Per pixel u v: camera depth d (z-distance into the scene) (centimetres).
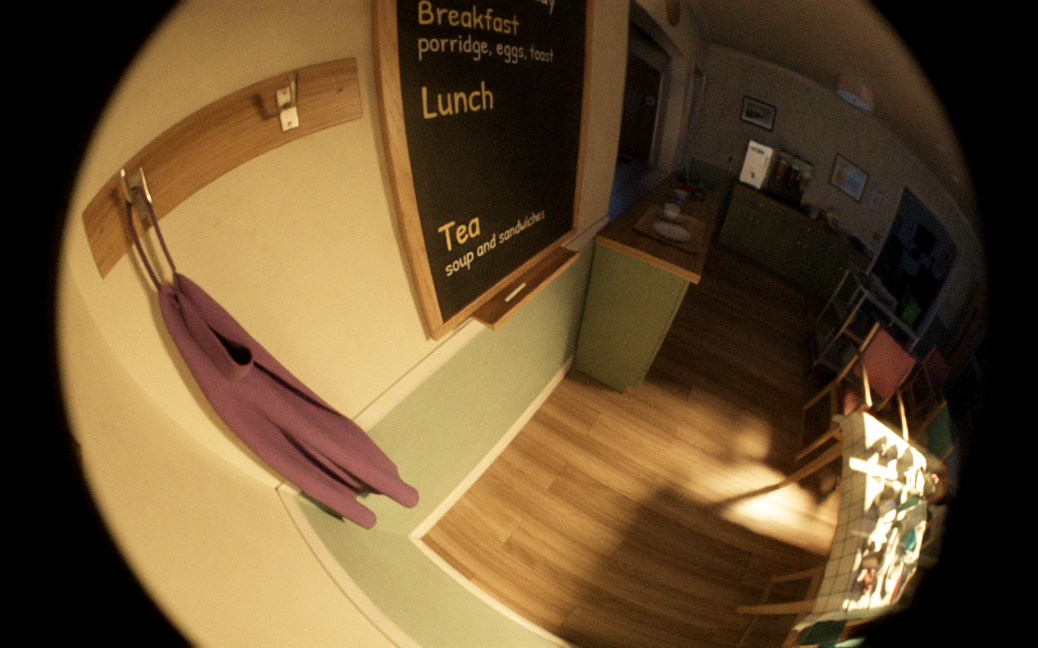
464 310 64.2
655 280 110.4
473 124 43.2
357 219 36.4
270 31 11.2
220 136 13.9
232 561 11.0
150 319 13.0
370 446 54.6
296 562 22.6
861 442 53.1
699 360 180.1
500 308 68.7
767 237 257.8
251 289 26.2
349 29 19.0
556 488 124.0
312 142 25.2
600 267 124.2
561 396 163.1
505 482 126.3
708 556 88.3
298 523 32.5
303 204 28.4
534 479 127.6
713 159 285.1
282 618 9.8
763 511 98.0
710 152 282.2
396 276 47.4
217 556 9.3
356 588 27.8
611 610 76.6
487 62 37.4
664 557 93.0
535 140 58.5
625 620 71.6
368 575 38.0
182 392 18.5
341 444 40.2
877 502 28.7
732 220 278.6
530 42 41.0
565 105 60.3
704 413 149.9
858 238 186.8
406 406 64.0
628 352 142.0
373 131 31.4
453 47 31.1
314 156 26.5
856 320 128.4
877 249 167.2
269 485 34.6
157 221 10.8
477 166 49.2
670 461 130.4
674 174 206.9
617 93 80.7
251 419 25.8
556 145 65.7
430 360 63.3
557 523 111.0
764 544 83.4
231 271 22.9
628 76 266.2
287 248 29.0
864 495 36.1
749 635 43.8
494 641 41.6
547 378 150.6
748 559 80.2
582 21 46.9
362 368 48.5
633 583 85.6
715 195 176.2
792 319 211.1
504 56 39.1
